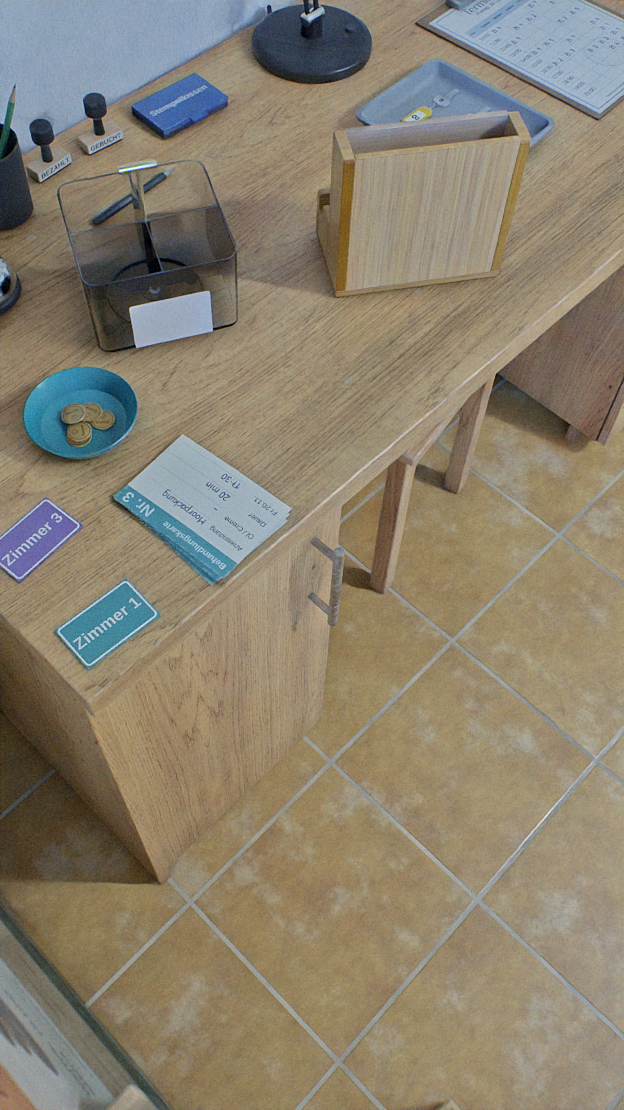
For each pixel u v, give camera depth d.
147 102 1.341
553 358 1.914
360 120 1.324
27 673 1.103
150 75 1.407
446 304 1.183
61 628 0.951
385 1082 1.436
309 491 1.041
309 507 1.030
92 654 0.938
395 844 1.611
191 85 1.362
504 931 1.546
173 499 1.024
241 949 1.524
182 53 1.425
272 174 1.295
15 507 1.022
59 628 0.951
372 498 1.956
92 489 1.036
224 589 0.982
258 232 1.239
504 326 1.167
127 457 1.058
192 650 1.061
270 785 1.656
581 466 2.007
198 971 1.506
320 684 1.521
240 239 1.232
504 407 2.080
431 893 1.573
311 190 1.281
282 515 1.019
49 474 1.044
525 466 2.004
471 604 1.839
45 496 1.030
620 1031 1.478
